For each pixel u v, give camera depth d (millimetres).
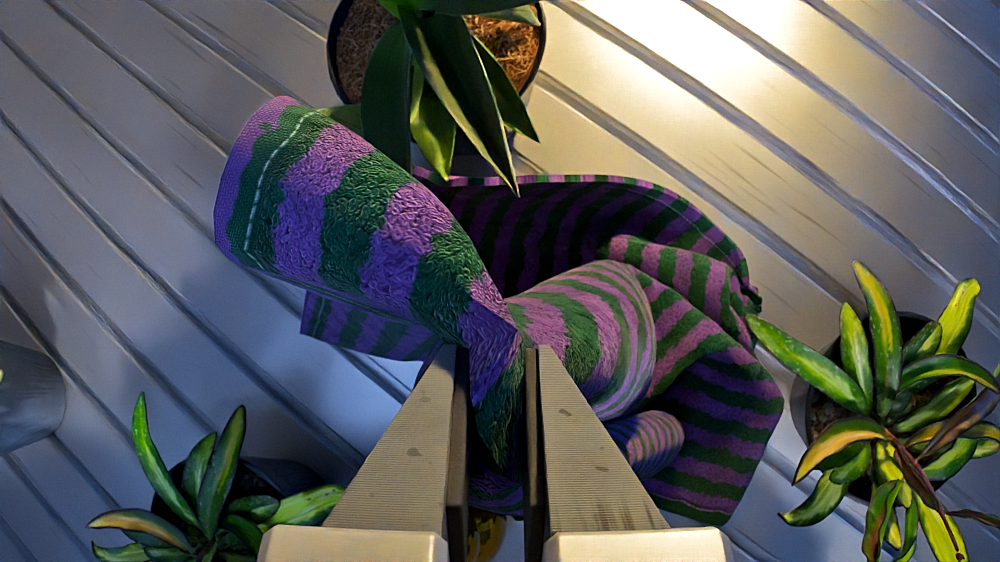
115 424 486
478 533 368
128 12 509
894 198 421
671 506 415
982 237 409
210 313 474
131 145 496
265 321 468
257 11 491
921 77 425
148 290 482
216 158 484
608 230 428
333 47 380
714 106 453
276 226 122
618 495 85
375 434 451
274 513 353
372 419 452
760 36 441
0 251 507
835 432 308
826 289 434
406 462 89
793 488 414
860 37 440
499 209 418
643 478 393
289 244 122
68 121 508
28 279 500
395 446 92
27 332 496
